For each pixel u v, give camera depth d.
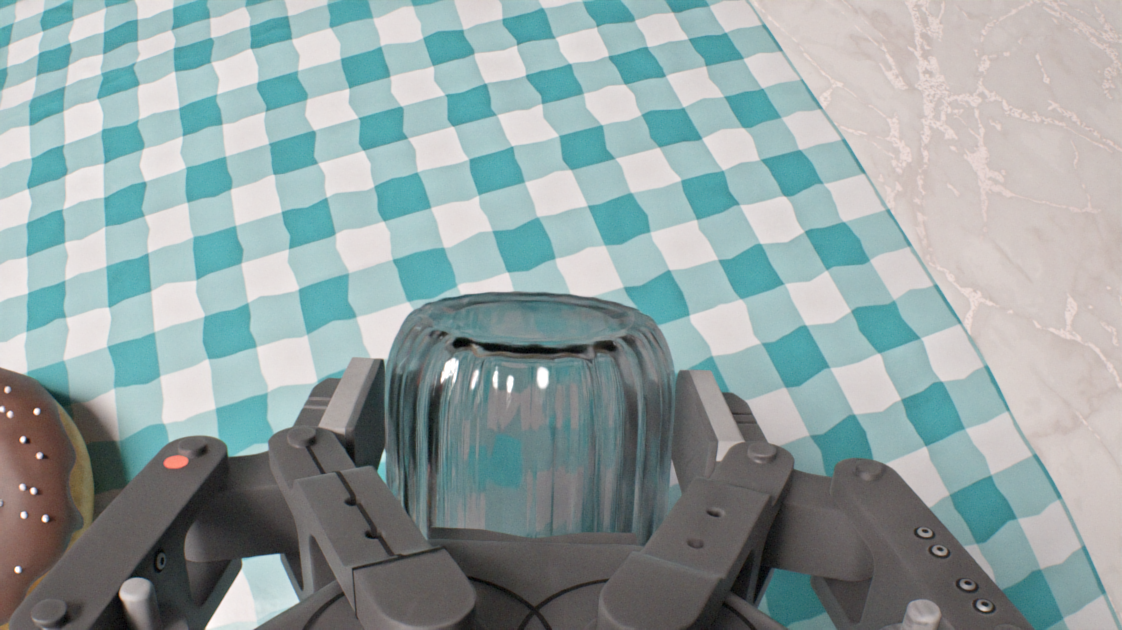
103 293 0.324
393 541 0.113
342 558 0.108
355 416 0.160
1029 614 0.266
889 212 0.352
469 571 0.117
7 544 0.232
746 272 0.335
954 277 0.338
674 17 0.409
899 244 0.344
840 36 0.408
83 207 0.346
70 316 0.319
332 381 0.183
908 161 0.368
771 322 0.324
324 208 0.347
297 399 0.304
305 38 0.392
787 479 0.146
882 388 0.309
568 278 0.332
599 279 0.332
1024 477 0.291
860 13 0.418
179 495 0.127
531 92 0.381
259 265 0.332
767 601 0.270
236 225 0.342
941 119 0.382
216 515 0.139
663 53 0.395
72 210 0.345
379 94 0.379
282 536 0.145
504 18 0.404
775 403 0.305
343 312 0.322
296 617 0.105
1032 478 0.290
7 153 0.360
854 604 0.142
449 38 0.397
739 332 0.321
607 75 0.387
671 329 0.322
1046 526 0.281
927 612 0.110
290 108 0.375
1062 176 0.368
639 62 0.392
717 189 0.354
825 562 0.148
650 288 0.331
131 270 0.330
